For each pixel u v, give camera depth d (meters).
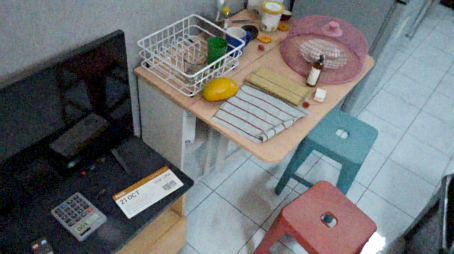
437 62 2.966
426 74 2.833
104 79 1.018
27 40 0.972
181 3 1.375
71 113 0.991
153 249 1.345
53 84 0.890
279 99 1.323
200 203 1.838
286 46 1.475
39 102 0.887
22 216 1.104
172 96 1.271
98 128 1.114
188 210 1.803
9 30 0.919
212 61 1.325
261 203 1.880
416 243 1.678
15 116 0.856
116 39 0.970
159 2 1.280
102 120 1.108
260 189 1.937
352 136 1.648
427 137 2.360
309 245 1.269
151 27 1.319
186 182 1.255
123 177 1.238
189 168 1.880
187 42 1.450
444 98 2.657
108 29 1.168
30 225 1.088
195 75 1.182
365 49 1.491
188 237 1.709
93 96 1.021
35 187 1.041
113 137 1.199
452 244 1.320
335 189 1.437
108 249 1.068
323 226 1.324
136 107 1.515
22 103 0.851
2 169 0.912
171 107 1.343
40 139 0.956
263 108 1.283
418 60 2.952
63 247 1.057
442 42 3.189
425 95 2.654
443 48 3.123
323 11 1.986
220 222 1.781
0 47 0.925
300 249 1.737
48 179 1.065
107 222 1.124
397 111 2.497
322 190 1.428
